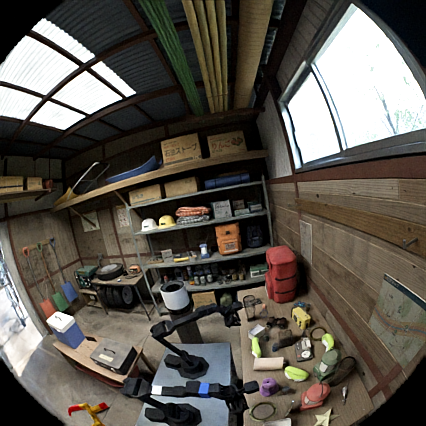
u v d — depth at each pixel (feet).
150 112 6.756
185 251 8.702
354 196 1.785
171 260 7.539
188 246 8.650
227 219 6.774
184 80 2.772
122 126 7.508
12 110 1.599
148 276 9.110
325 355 1.399
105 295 7.597
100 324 6.618
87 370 3.112
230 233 7.073
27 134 3.561
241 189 8.101
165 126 7.966
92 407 1.282
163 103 6.221
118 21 1.373
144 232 7.129
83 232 9.204
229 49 3.243
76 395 1.500
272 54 2.633
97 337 4.020
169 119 7.729
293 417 0.729
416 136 0.478
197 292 7.500
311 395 0.832
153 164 6.842
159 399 1.619
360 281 1.656
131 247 8.961
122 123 7.109
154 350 5.187
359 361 1.052
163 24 1.138
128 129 8.129
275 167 6.463
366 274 1.533
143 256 8.963
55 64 1.553
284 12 1.165
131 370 2.869
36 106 2.379
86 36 1.320
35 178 4.800
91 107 4.635
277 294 3.719
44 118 3.518
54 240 7.079
